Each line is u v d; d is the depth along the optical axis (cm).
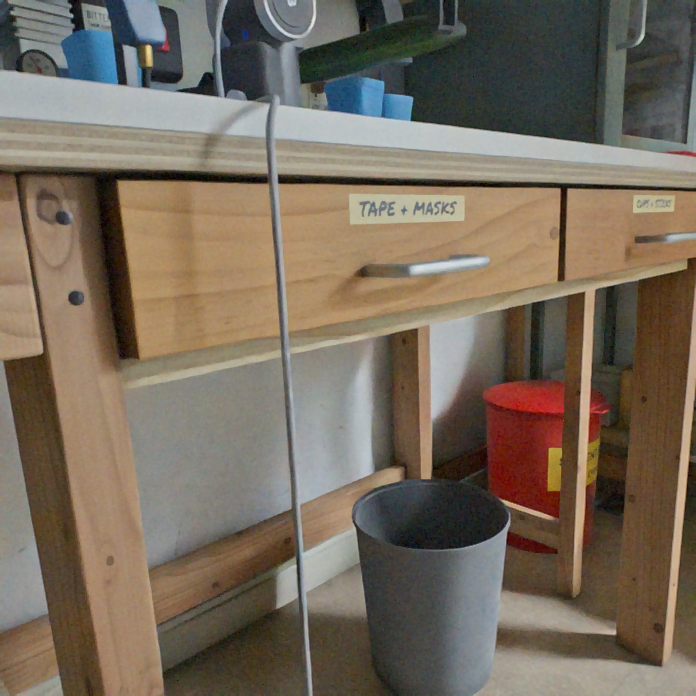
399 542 122.1
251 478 125.1
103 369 32.8
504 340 183.4
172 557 115.0
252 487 125.6
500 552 101.5
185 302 33.8
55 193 29.9
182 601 110.9
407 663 103.3
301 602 38.6
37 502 37.6
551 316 200.8
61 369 31.3
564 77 111.3
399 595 99.6
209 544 117.3
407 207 45.1
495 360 181.6
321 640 122.4
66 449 32.0
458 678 103.1
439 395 165.1
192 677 113.9
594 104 108.4
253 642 122.8
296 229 38.4
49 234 30.0
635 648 114.0
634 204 71.8
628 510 109.8
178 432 112.1
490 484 158.8
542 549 150.0
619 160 65.5
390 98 81.1
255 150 34.4
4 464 92.7
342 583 141.5
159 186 31.9
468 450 178.4
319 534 132.5
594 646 116.9
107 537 34.2
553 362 206.1
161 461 110.6
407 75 136.7
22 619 97.7
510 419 146.0
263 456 126.4
